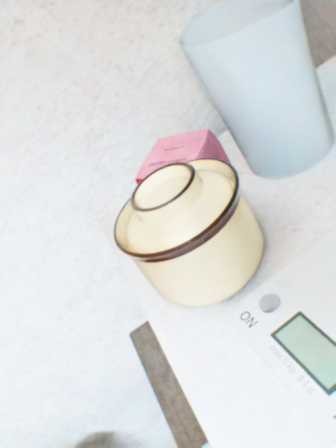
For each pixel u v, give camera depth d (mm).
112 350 1001
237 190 404
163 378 453
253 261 427
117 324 976
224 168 446
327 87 628
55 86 739
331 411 310
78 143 789
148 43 757
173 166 441
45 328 923
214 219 400
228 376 388
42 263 861
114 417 1086
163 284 427
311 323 363
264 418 349
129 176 844
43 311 905
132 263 558
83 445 1092
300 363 344
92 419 1066
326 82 638
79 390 1018
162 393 441
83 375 1004
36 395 986
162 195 436
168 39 765
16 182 783
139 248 420
